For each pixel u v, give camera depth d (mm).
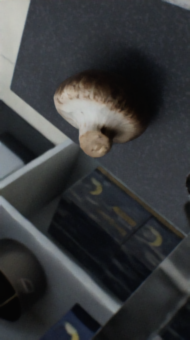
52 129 1753
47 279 1255
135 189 292
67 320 1173
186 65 239
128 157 286
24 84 319
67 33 279
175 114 254
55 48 289
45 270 1245
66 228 1466
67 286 1210
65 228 1469
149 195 287
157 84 254
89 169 1560
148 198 289
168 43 240
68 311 1190
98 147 254
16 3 1623
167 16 235
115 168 296
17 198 1411
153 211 1445
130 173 290
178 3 120
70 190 1424
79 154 1562
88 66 278
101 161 301
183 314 1290
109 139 249
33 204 1539
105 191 1454
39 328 1342
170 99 252
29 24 295
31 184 1424
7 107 1849
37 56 301
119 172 295
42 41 294
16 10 1636
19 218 1240
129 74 262
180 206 276
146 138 272
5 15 1678
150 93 259
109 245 1371
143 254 1333
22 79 318
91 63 276
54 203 1647
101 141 250
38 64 303
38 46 297
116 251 1362
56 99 257
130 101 239
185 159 261
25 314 1359
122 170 293
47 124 1760
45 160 1392
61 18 277
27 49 304
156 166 275
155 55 248
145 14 242
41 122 1776
